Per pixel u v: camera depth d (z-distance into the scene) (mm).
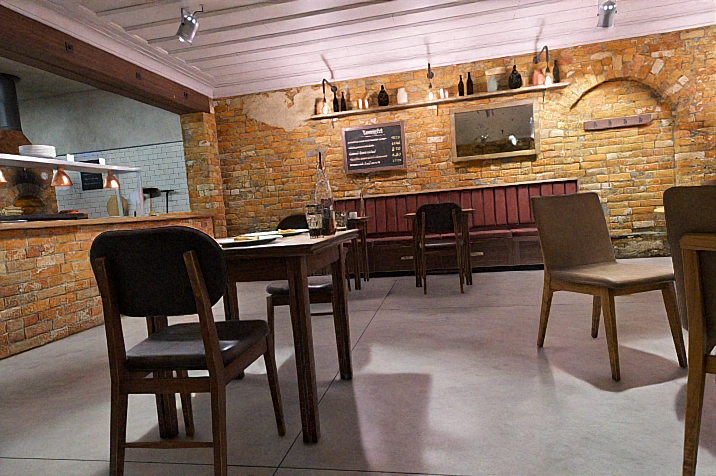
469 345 2620
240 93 6116
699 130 5075
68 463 1669
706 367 1239
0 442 1889
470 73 5510
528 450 1503
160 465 1597
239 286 5580
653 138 5273
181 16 3815
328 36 4750
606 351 2356
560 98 5336
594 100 5364
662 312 2991
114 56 4389
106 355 3032
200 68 5431
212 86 6045
